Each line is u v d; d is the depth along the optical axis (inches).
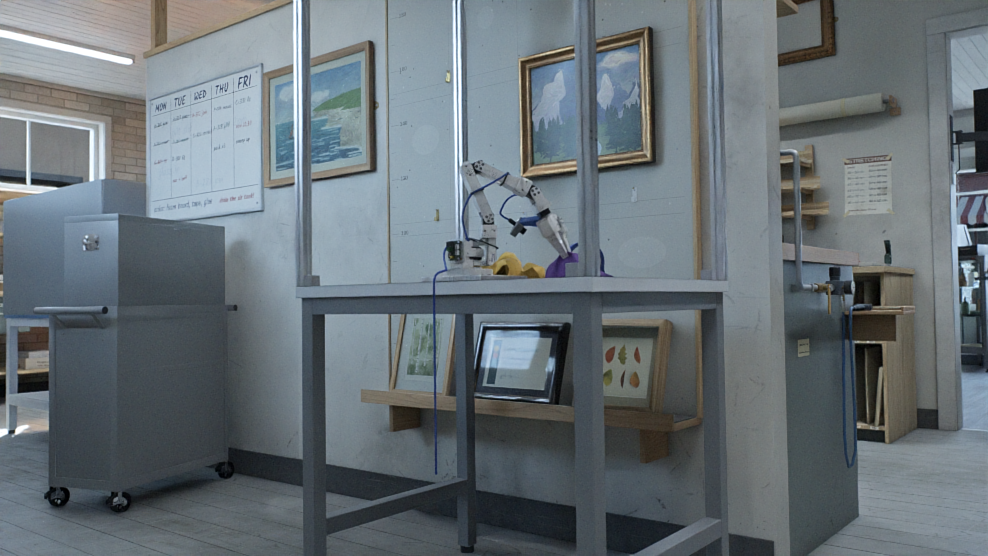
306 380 79.46
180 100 157.22
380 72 123.18
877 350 175.26
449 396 104.25
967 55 270.61
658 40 92.96
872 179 190.36
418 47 116.64
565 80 100.00
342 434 127.30
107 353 118.33
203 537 104.76
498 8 107.61
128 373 119.61
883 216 188.78
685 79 90.81
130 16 223.28
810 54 198.24
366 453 123.84
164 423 126.26
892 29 188.18
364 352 124.45
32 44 245.88
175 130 158.17
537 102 102.62
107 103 303.87
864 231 191.31
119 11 219.17
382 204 122.48
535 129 102.79
